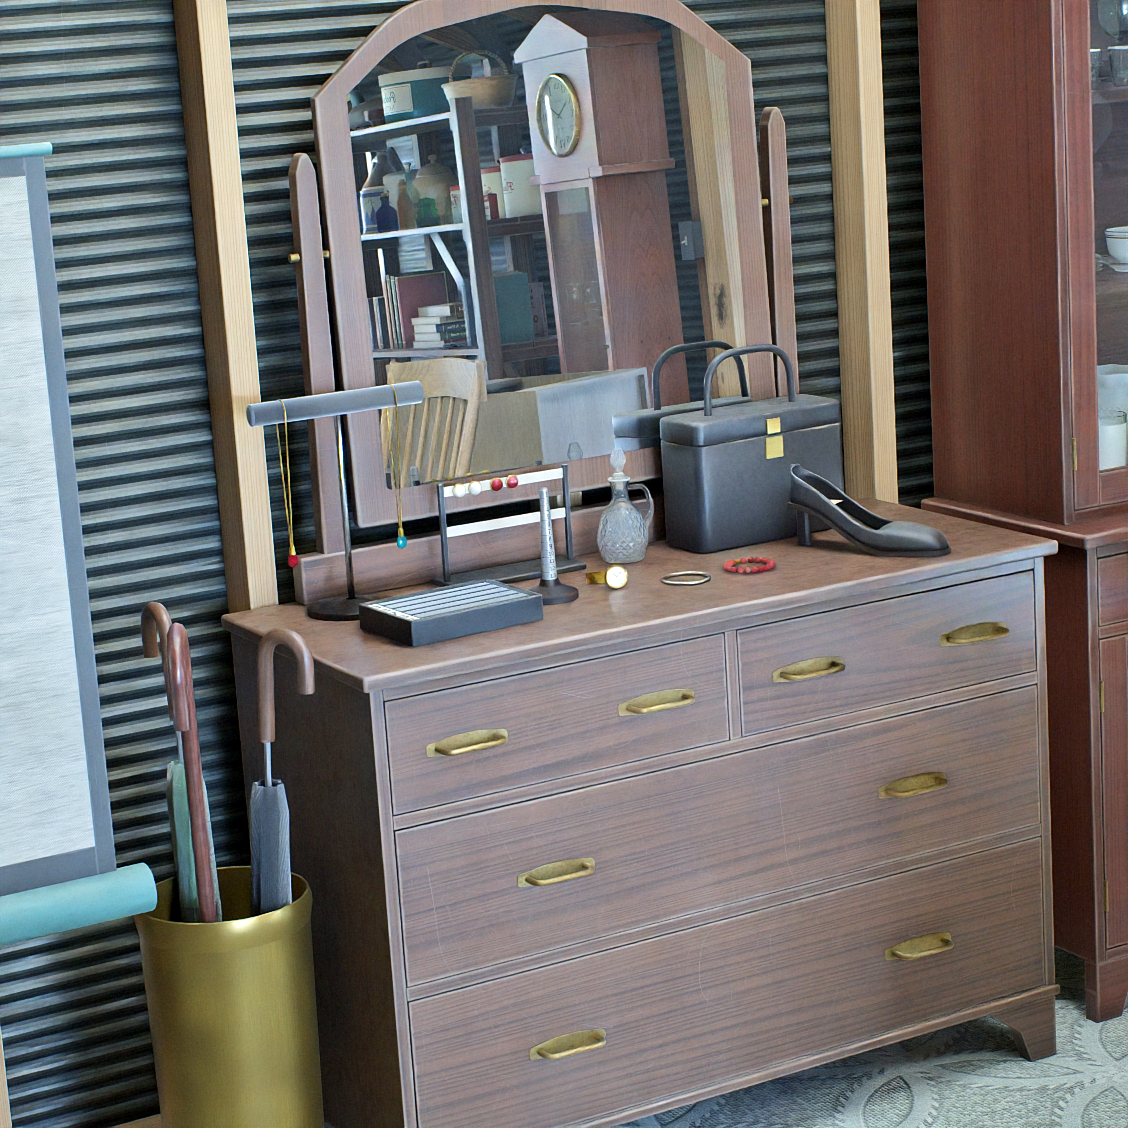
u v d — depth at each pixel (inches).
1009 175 169.27
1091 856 172.02
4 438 134.28
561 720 148.32
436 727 144.58
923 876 162.38
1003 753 163.94
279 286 161.01
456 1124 149.02
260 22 157.90
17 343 133.85
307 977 147.93
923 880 162.43
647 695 150.74
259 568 159.01
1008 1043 171.97
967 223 173.62
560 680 147.89
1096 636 169.08
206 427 160.13
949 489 179.71
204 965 144.44
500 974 148.92
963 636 161.00
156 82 155.22
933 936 163.41
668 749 152.04
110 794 160.64
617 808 150.98
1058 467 169.67
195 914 150.32
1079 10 164.40
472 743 145.75
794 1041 159.55
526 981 149.81
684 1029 155.54
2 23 150.40
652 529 168.89
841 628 156.60
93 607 158.20
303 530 163.96
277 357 161.56
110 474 157.42
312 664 141.77
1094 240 167.91
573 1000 151.52
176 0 154.26
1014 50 166.96
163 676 161.16
